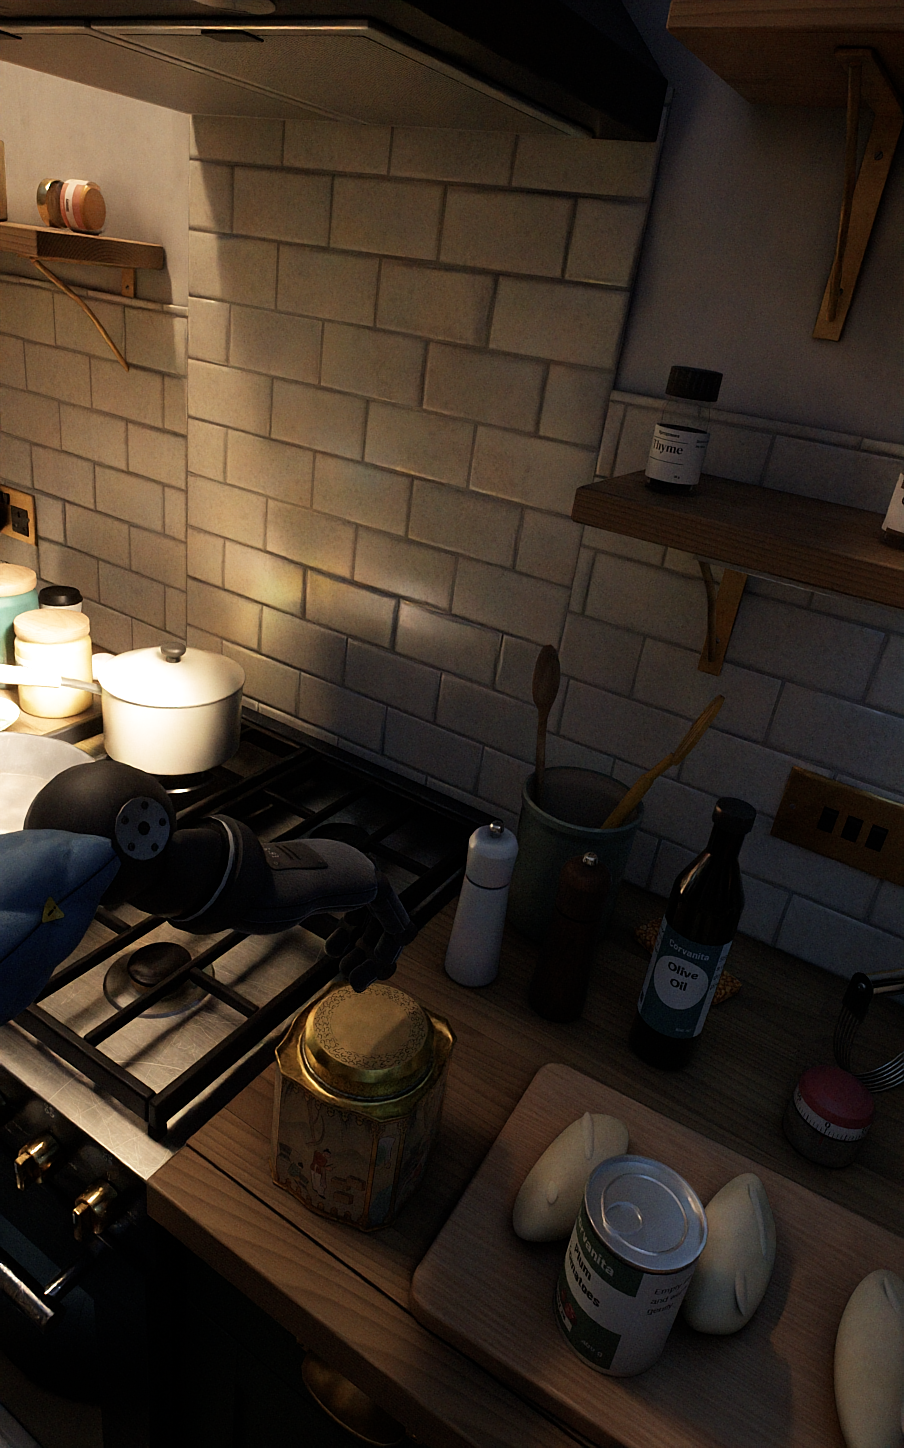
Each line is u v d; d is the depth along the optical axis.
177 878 0.445
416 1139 0.648
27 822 0.430
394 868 1.081
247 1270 0.628
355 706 1.236
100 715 1.242
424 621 1.129
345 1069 0.616
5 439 1.462
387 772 1.216
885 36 0.554
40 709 1.255
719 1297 0.590
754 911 1.012
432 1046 0.650
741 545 0.687
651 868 1.067
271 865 0.511
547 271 0.911
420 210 0.963
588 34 0.664
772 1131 0.785
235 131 1.053
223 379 1.179
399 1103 0.624
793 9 0.567
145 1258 0.736
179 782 1.182
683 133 0.815
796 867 0.969
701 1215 0.558
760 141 0.786
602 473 0.946
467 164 0.920
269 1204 0.665
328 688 1.252
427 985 0.890
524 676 1.075
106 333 1.215
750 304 0.830
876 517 0.794
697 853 1.029
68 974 0.811
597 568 0.983
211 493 1.255
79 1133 0.729
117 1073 0.720
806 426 0.835
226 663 1.182
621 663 1.003
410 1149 0.645
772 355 0.834
